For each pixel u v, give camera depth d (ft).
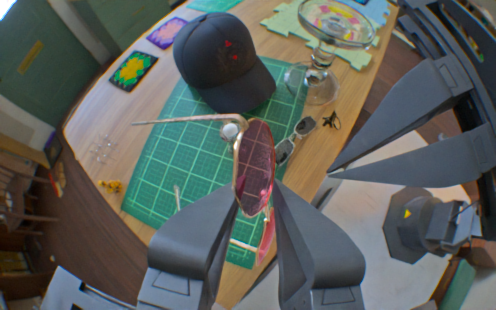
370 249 1.225
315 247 0.197
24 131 3.112
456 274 2.068
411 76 0.194
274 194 0.391
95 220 3.564
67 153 4.074
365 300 1.114
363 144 0.274
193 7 1.696
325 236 0.217
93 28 3.431
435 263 1.119
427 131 3.846
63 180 3.815
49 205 3.675
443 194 1.283
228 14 1.037
